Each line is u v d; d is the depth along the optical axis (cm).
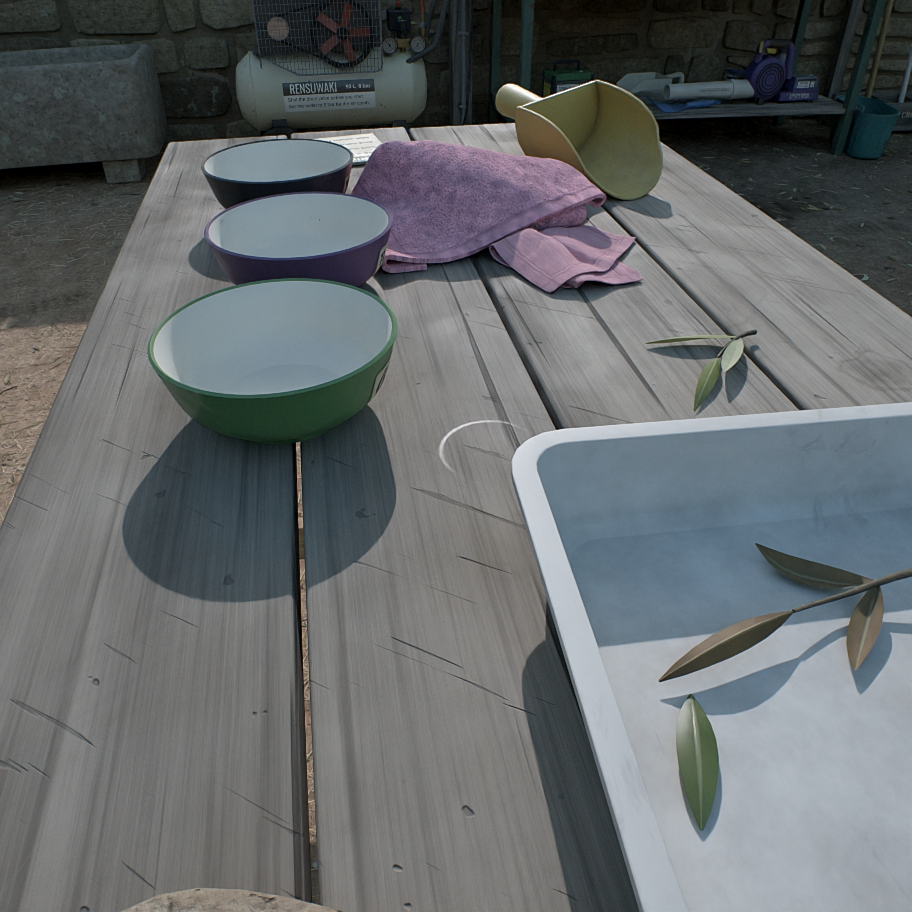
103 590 29.9
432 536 32.4
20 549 31.8
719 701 25.6
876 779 23.2
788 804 22.6
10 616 28.8
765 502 32.9
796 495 33.0
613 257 54.7
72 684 26.4
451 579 30.4
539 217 56.0
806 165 321.5
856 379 42.5
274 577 30.5
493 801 23.1
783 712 25.2
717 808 22.6
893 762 23.6
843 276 53.7
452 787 23.4
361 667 27.0
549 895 20.9
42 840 22.0
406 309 49.4
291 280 42.2
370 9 280.9
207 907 17.4
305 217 54.6
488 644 27.9
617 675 26.4
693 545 31.6
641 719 25.0
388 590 30.0
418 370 43.3
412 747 24.5
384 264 53.0
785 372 43.1
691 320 48.2
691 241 58.7
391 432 38.5
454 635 28.2
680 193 67.8
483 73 345.5
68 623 28.6
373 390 36.8
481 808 22.9
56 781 23.5
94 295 220.1
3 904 20.5
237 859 21.6
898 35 367.3
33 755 24.2
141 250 57.6
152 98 296.8
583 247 55.0
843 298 50.8
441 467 36.2
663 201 66.0
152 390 41.7
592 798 23.1
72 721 25.2
